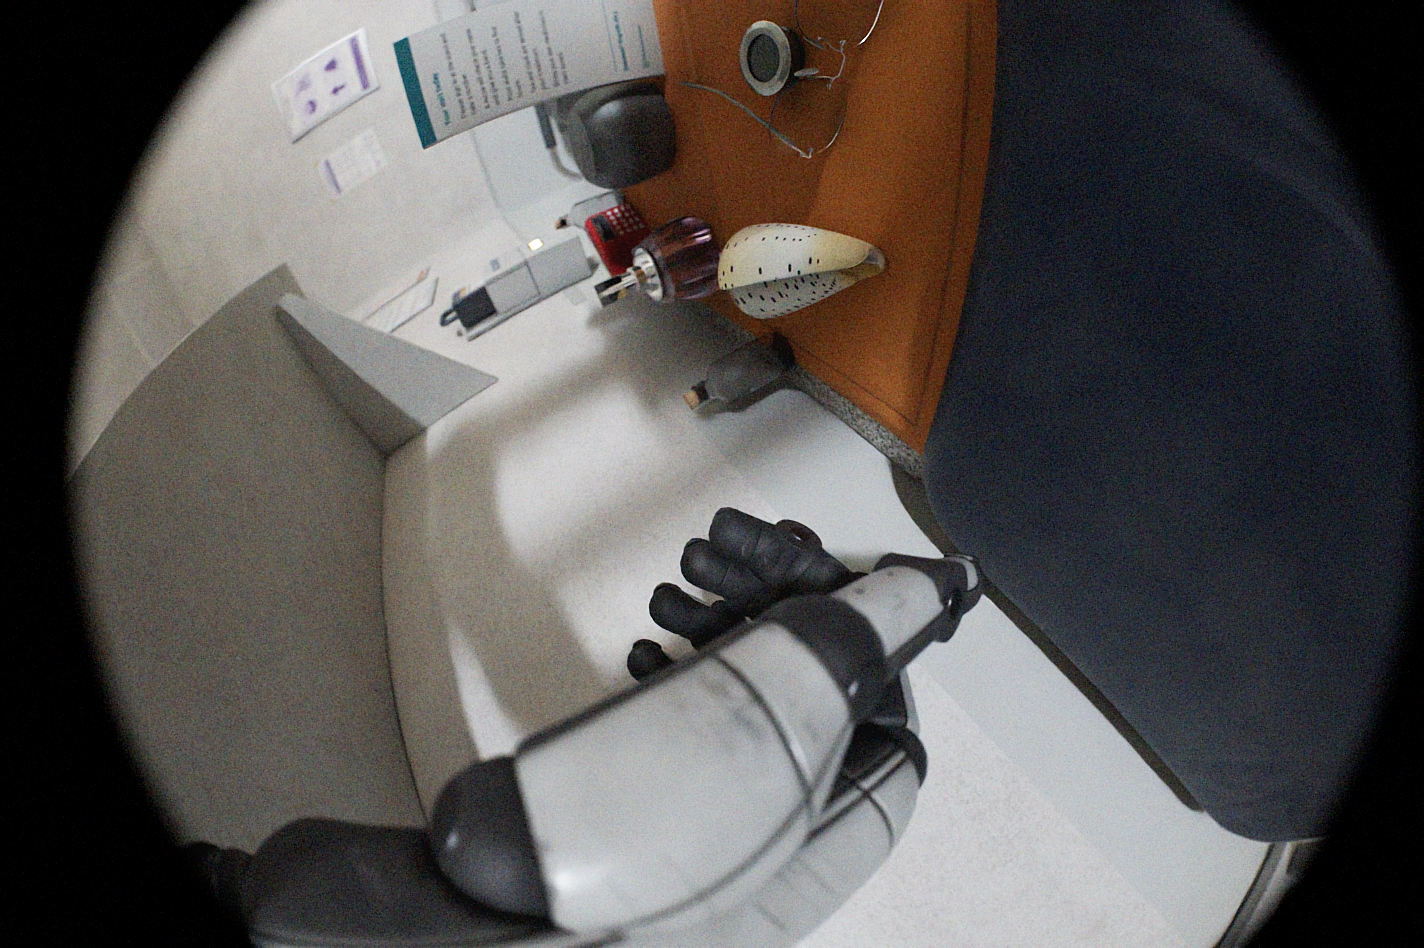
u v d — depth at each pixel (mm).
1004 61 65
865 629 73
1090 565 134
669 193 356
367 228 1050
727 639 70
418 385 392
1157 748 114
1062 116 62
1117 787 132
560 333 517
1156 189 52
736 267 222
